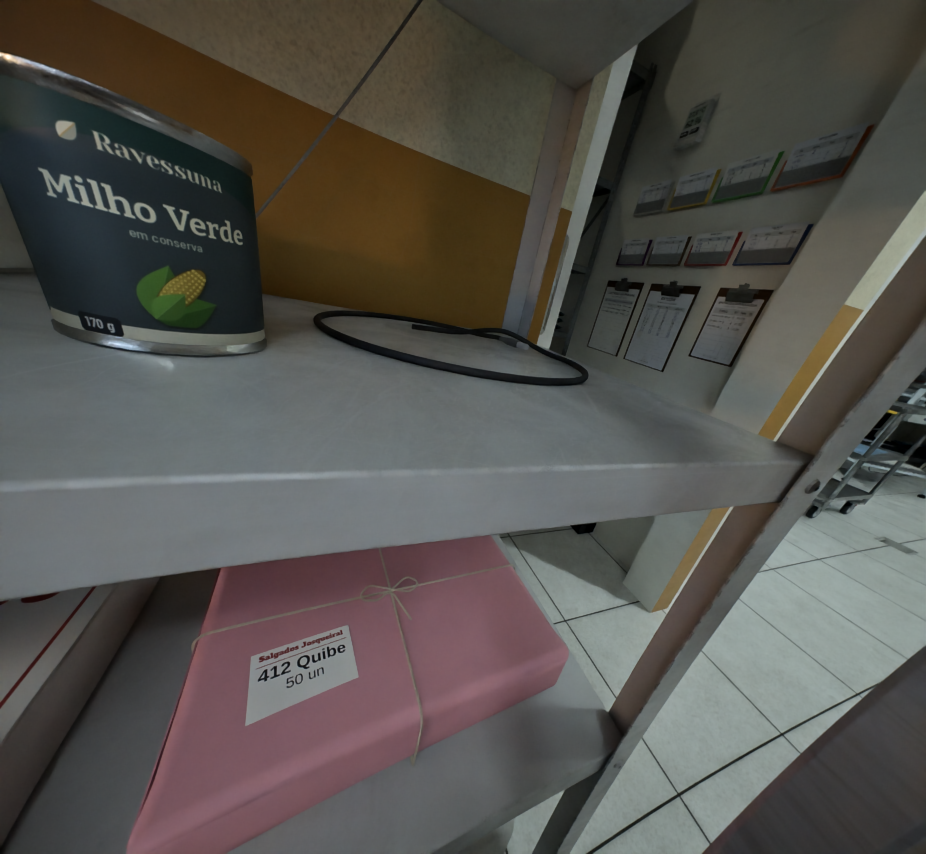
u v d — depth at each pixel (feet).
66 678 0.874
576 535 5.542
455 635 1.083
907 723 0.244
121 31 1.025
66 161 0.386
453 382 0.657
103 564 0.263
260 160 1.210
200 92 1.109
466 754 0.985
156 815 0.675
